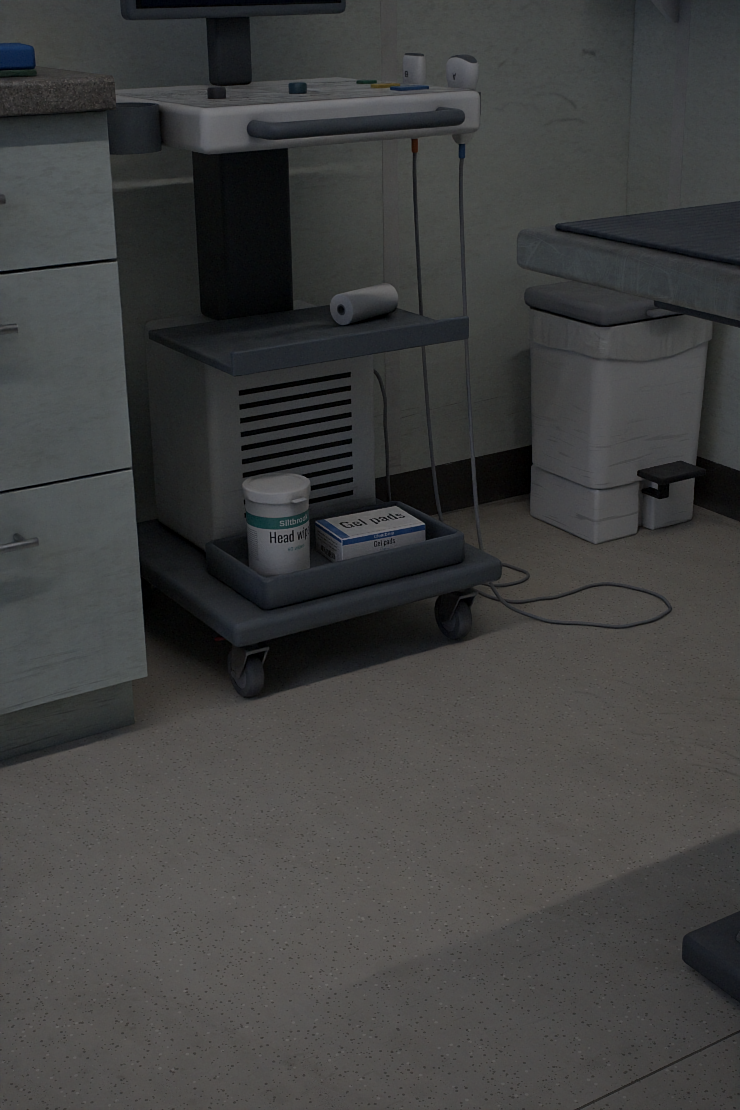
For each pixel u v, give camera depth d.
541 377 2.937
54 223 1.911
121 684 2.228
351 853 1.921
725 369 2.991
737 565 2.814
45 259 1.918
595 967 1.696
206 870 1.890
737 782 2.072
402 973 1.691
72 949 1.742
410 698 2.324
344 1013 1.628
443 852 1.919
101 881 1.871
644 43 3.005
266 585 2.245
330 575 2.299
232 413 2.372
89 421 2.012
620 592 2.702
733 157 2.866
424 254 2.913
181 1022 1.619
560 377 2.887
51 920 1.796
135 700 2.332
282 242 2.446
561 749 2.166
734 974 1.607
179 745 2.194
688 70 2.919
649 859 1.898
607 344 2.773
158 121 2.100
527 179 2.990
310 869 1.888
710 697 2.312
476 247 2.972
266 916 1.796
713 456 3.067
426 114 2.126
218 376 2.341
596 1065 1.546
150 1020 1.623
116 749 2.186
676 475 2.847
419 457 3.044
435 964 1.705
